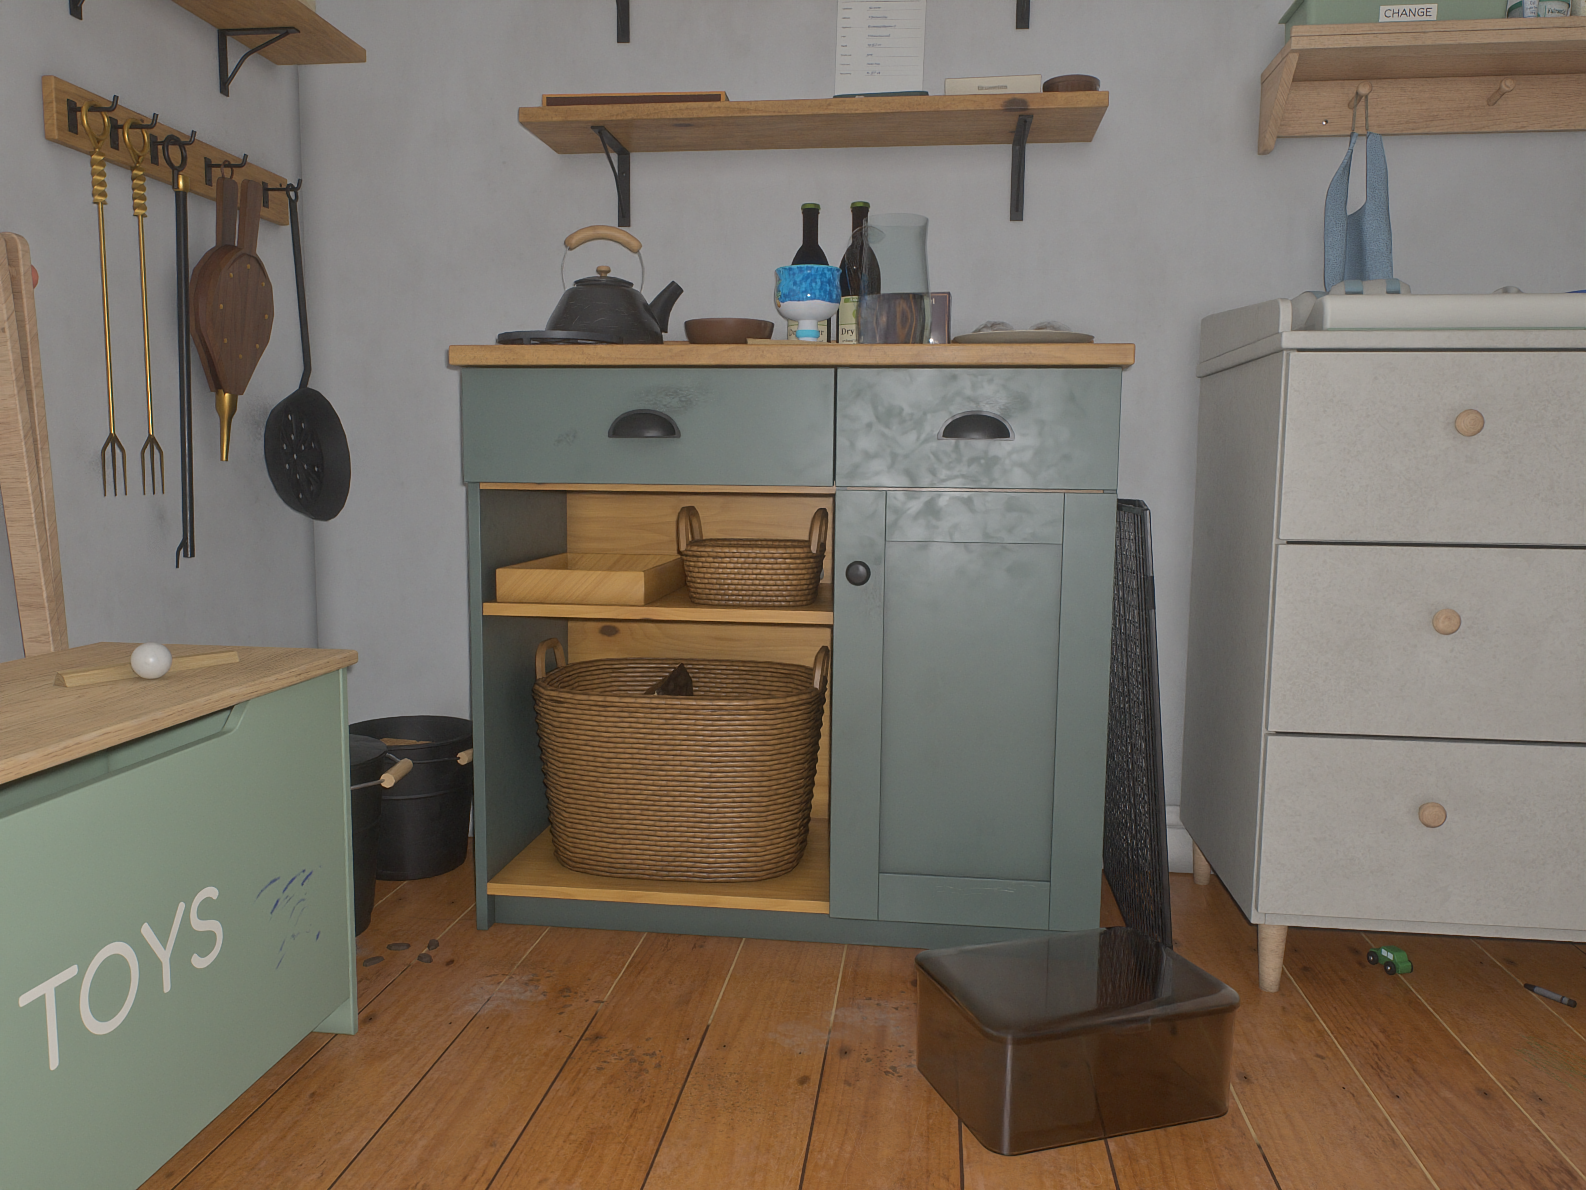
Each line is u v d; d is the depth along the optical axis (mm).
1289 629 1529
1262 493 1590
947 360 1590
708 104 1856
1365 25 1753
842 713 1673
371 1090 1340
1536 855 1521
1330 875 1557
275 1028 1293
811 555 1734
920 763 1675
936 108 1814
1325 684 1531
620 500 2121
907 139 1973
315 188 2154
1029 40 1974
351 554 2224
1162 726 2071
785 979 1641
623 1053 1430
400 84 2114
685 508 1779
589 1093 1339
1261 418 1604
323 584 2237
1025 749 1655
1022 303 2022
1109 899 1957
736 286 2079
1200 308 1987
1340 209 1873
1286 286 1967
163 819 1095
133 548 1726
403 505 2200
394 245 2148
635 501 2118
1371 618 1515
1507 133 1900
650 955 1716
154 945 1086
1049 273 2011
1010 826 1669
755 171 2054
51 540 1487
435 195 2128
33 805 940
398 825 1983
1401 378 1479
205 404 1888
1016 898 1672
